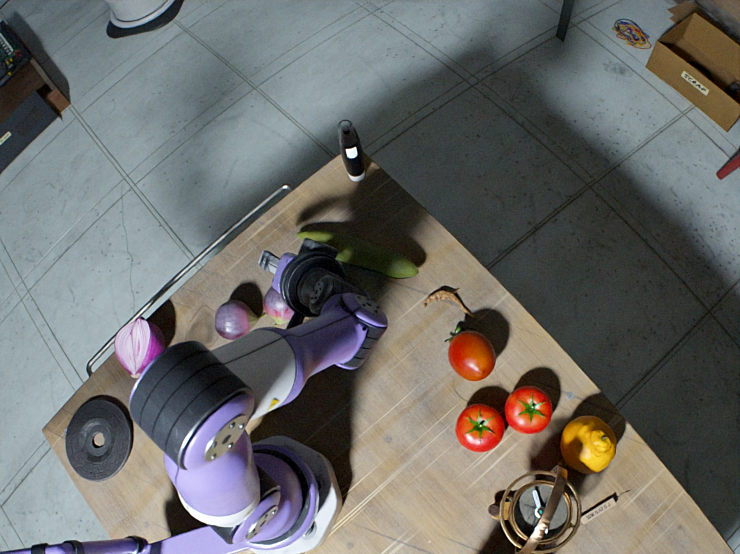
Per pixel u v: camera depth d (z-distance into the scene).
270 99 1.774
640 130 1.719
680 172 1.699
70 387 1.695
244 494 0.481
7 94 1.812
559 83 1.745
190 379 0.344
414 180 1.720
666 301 1.657
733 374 1.628
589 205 1.695
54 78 1.845
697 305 1.653
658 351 1.643
